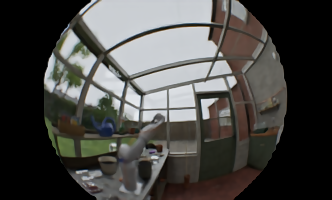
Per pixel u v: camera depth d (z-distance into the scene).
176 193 0.643
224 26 0.468
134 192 0.200
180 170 1.080
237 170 0.701
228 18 0.336
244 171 0.502
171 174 1.070
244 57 0.974
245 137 1.682
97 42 0.505
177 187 0.821
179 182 0.957
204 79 1.635
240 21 0.689
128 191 0.194
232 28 0.467
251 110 1.307
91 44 0.471
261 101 0.919
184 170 1.066
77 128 0.258
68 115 0.242
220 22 1.639
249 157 0.675
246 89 1.517
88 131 0.413
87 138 0.304
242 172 0.520
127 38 0.595
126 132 0.961
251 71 1.180
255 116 1.090
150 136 0.476
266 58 0.489
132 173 0.277
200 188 0.663
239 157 0.846
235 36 1.309
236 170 0.714
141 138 0.418
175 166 1.134
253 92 1.220
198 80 1.731
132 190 0.208
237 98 2.448
